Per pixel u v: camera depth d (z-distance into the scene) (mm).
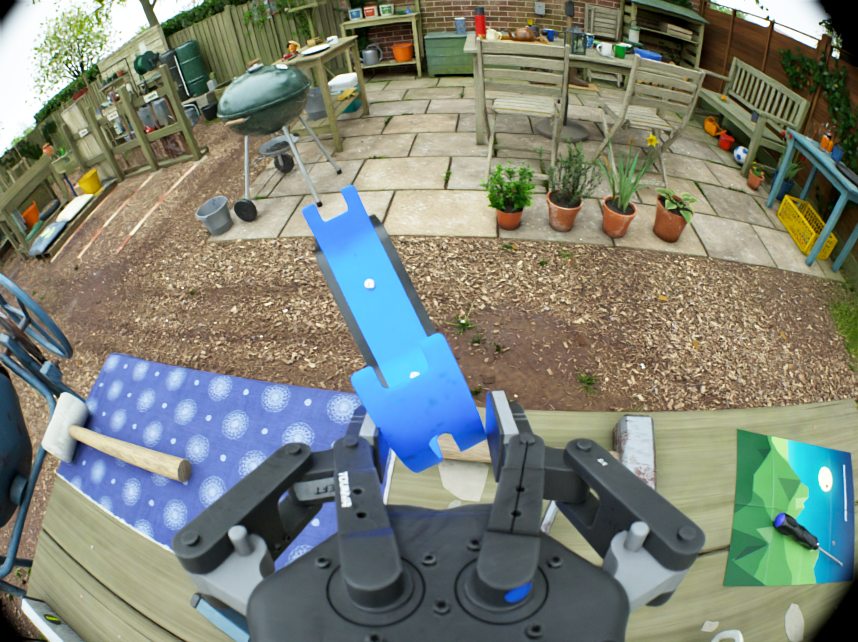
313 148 2791
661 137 2568
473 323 1500
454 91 3425
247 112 1612
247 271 1871
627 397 1214
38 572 265
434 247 1810
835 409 313
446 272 1687
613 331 1401
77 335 1756
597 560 299
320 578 66
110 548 322
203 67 4008
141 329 1704
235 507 84
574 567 65
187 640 256
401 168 2363
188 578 310
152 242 2266
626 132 2614
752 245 1635
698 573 257
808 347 1151
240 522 80
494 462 133
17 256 3028
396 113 3100
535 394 1271
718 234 1713
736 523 277
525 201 1693
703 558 266
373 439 125
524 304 1539
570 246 1733
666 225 1622
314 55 2084
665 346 1314
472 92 3367
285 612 55
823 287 1364
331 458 118
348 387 1374
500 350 1405
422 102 3249
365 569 61
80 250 2507
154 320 1720
